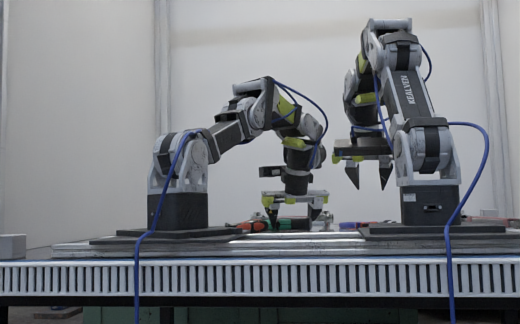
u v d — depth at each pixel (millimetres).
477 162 1489
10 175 880
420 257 657
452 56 1527
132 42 1454
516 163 1383
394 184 1521
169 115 1639
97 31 1235
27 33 946
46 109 1000
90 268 696
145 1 1573
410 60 855
